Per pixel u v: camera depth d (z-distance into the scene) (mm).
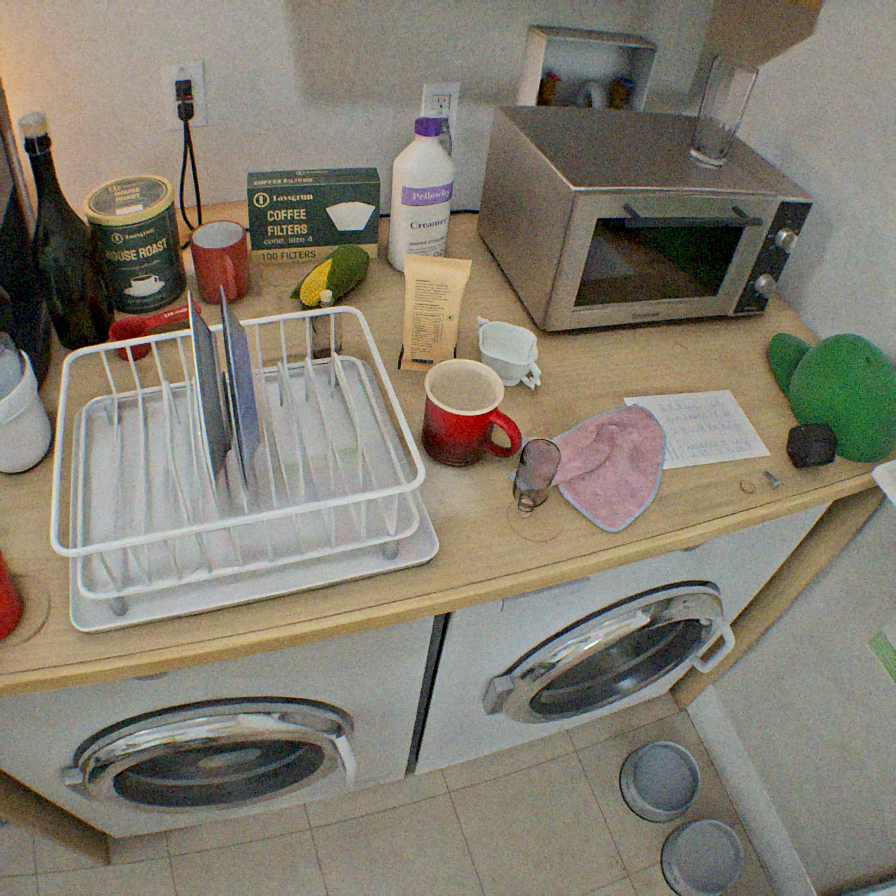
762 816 1347
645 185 815
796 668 1240
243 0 897
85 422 712
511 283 1014
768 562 1134
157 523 678
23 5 772
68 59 862
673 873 1302
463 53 1079
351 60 1030
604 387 902
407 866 1315
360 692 948
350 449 777
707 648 1432
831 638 1138
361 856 1319
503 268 1033
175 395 797
